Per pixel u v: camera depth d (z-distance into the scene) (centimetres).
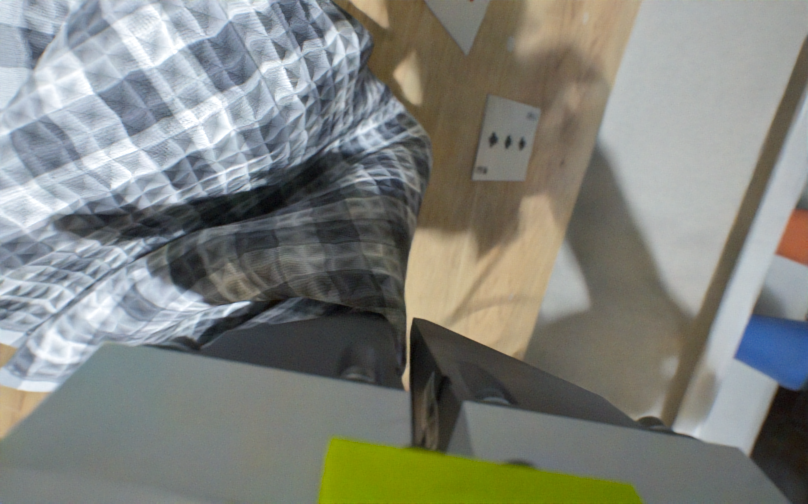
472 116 31.4
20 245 11.6
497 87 32.7
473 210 35.2
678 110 59.1
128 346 5.9
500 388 7.9
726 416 65.0
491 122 33.3
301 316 17.6
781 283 62.5
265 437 5.1
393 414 5.8
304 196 20.7
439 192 31.1
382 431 5.5
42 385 15.3
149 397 5.2
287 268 12.0
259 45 11.4
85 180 11.2
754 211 53.2
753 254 49.5
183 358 5.9
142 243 15.9
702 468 6.0
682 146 58.4
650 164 60.6
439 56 27.0
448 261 34.7
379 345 9.0
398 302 11.7
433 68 26.9
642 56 62.4
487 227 37.7
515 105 35.1
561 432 6.1
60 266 13.5
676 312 57.3
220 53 11.0
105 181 11.4
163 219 14.8
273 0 11.6
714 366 50.8
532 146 39.5
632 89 62.8
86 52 10.5
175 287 13.2
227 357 6.6
